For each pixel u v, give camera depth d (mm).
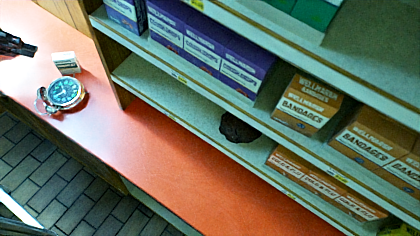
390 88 384
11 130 1941
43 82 1097
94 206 1784
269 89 631
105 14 679
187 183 982
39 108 1052
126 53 883
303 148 577
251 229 939
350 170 568
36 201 1773
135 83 863
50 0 1152
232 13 417
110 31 666
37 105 1057
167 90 862
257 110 606
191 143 1043
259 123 596
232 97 615
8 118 1973
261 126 599
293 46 399
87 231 1725
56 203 1776
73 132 1025
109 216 1767
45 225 1723
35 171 1844
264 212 964
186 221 934
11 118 1975
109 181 1686
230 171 1011
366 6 442
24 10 1226
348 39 413
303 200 757
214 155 1031
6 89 1073
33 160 1871
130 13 607
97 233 1724
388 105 385
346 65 394
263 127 598
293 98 514
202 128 819
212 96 622
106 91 1102
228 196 975
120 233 1733
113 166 986
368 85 381
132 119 1063
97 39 741
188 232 1651
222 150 814
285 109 550
